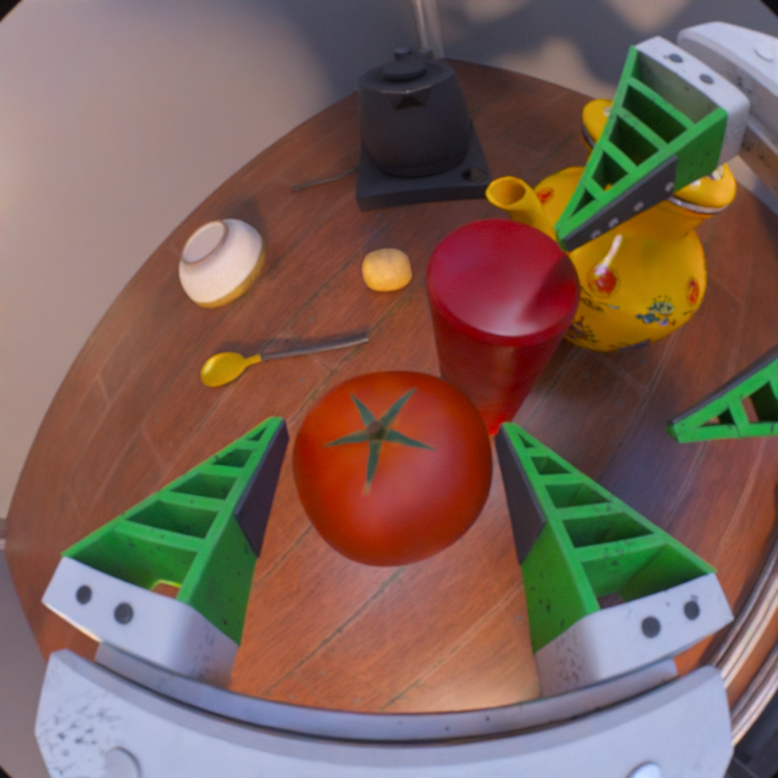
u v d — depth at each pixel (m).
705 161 0.051
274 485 0.090
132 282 0.479
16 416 0.385
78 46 0.138
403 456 0.088
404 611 0.263
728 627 0.177
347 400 0.100
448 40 0.512
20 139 0.169
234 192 0.489
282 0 0.288
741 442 0.235
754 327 0.262
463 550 0.271
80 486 0.374
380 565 0.091
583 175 0.066
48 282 0.346
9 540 0.390
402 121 0.295
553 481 0.075
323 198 0.432
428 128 0.302
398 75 0.265
